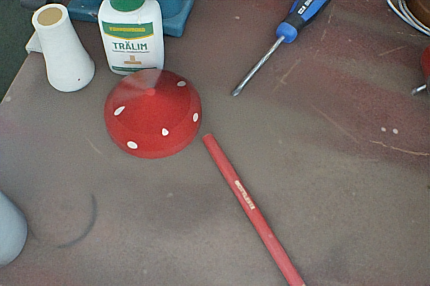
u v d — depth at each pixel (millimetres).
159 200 339
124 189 342
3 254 280
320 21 457
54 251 311
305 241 329
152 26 335
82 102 382
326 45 438
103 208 332
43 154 353
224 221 334
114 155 357
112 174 348
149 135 334
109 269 308
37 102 379
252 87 402
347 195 352
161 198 340
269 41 435
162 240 323
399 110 402
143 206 336
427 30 460
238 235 329
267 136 376
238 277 312
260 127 380
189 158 360
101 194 338
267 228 325
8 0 543
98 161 353
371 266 320
